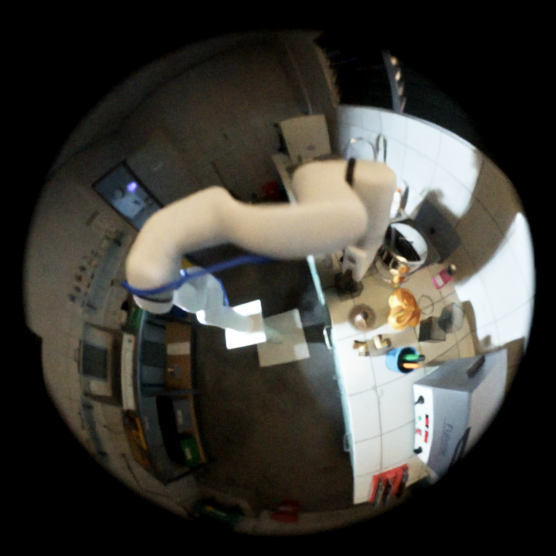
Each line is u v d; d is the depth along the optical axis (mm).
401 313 403
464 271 300
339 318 505
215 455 860
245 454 847
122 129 622
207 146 1547
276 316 1452
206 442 963
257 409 1088
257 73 651
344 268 313
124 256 1244
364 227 137
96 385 439
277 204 2289
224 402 1184
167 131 1100
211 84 676
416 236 341
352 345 443
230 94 904
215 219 163
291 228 133
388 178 124
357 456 238
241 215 139
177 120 1014
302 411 990
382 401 324
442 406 130
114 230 1009
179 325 1574
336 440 764
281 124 833
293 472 653
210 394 1255
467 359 168
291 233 137
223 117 1209
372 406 328
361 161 147
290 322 1385
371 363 400
